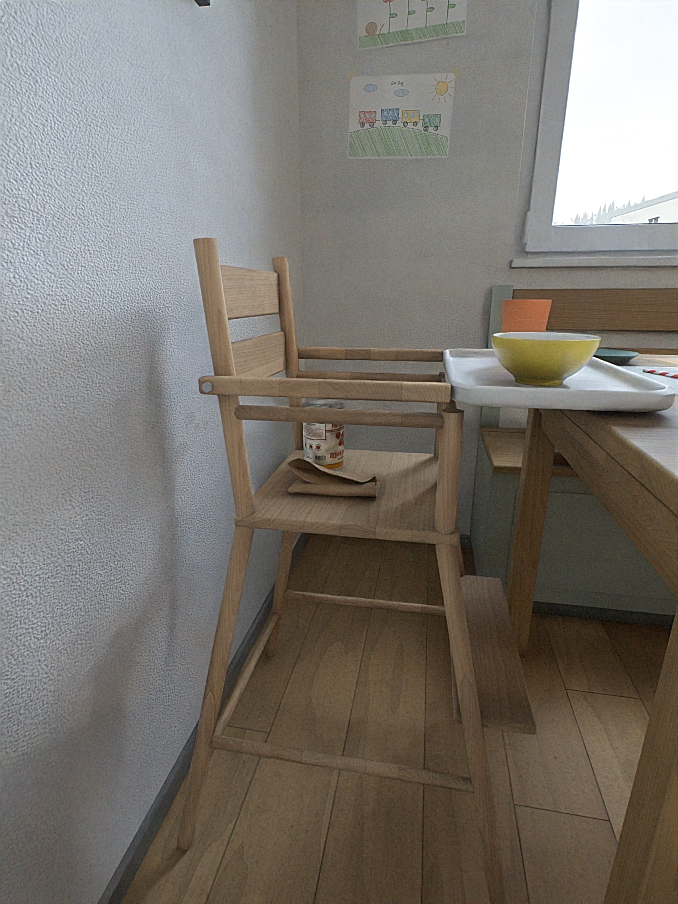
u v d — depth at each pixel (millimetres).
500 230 1438
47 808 583
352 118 1418
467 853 793
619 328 1435
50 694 578
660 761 432
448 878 759
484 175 1403
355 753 966
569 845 804
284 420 613
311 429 807
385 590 1498
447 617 641
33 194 514
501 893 693
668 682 426
